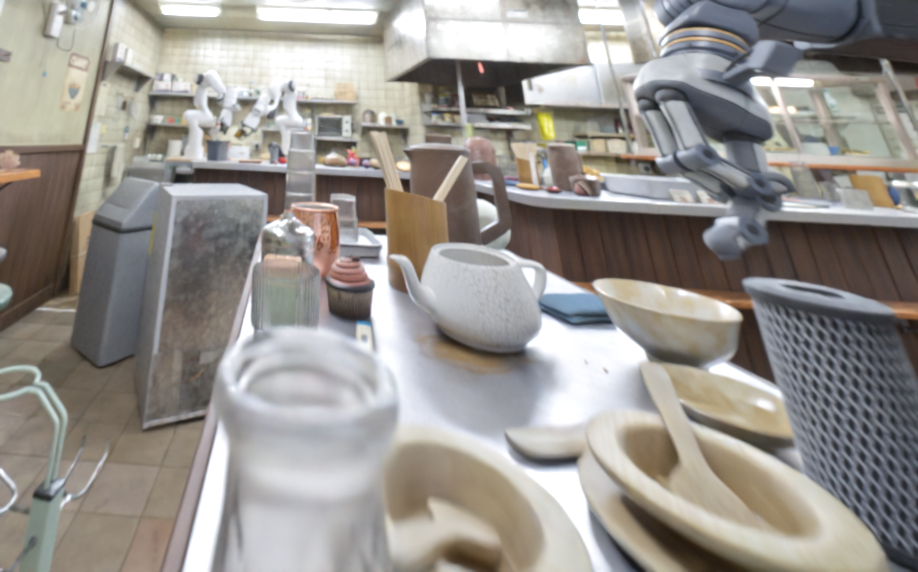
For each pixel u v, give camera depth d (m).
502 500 0.213
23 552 0.868
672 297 0.463
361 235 0.889
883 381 0.235
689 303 0.450
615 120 3.857
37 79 2.503
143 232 2.229
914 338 1.497
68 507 1.229
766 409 0.326
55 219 2.758
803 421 0.253
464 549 0.186
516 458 0.278
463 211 0.710
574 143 3.669
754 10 0.384
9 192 2.288
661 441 0.261
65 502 0.991
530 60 2.849
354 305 0.484
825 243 1.606
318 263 0.620
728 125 0.334
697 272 1.581
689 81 0.341
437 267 0.470
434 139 0.804
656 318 0.396
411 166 0.792
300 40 4.862
